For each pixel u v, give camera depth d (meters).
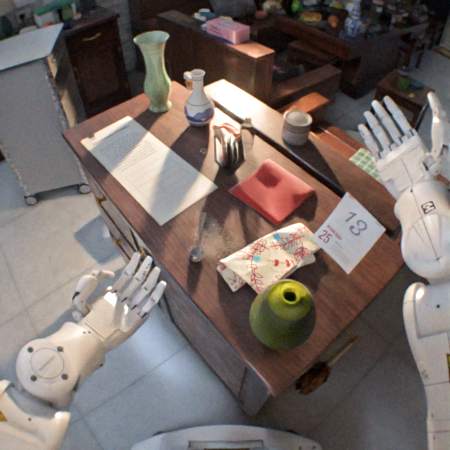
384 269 0.695
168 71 1.940
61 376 0.346
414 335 0.302
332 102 1.966
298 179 0.838
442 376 0.264
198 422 1.195
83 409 1.208
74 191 1.934
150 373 1.315
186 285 0.681
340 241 0.659
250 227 0.767
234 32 1.351
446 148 0.368
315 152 0.952
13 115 1.405
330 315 0.636
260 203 0.802
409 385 1.240
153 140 0.955
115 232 1.215
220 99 1.118
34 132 1.514
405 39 2.662
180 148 0.933
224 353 0.829
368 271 0.693
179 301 0.931
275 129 1.015
